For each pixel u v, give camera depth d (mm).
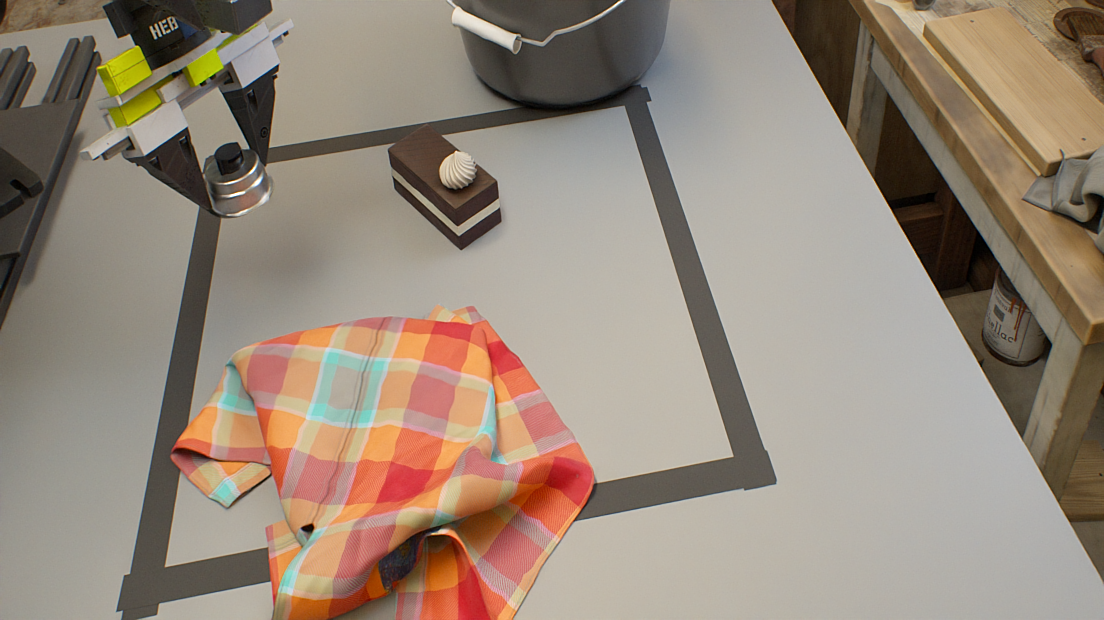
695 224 899
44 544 701
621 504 695
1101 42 1248
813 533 670
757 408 748
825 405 746
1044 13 1345
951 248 2113
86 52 1121
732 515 684
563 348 802
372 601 654
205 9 697
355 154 1006
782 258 861
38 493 732
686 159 968
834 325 802
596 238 894
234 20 690
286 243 915
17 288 893
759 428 735
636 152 980
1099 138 1113
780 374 770
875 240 870
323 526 665
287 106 1076
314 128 1043
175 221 947
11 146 984
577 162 975
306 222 935
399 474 698
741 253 869
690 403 755
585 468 703
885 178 2042
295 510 688
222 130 1051
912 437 721
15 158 950
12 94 1100
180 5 655
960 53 1252
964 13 1357
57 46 1198
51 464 750
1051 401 1079
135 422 775
